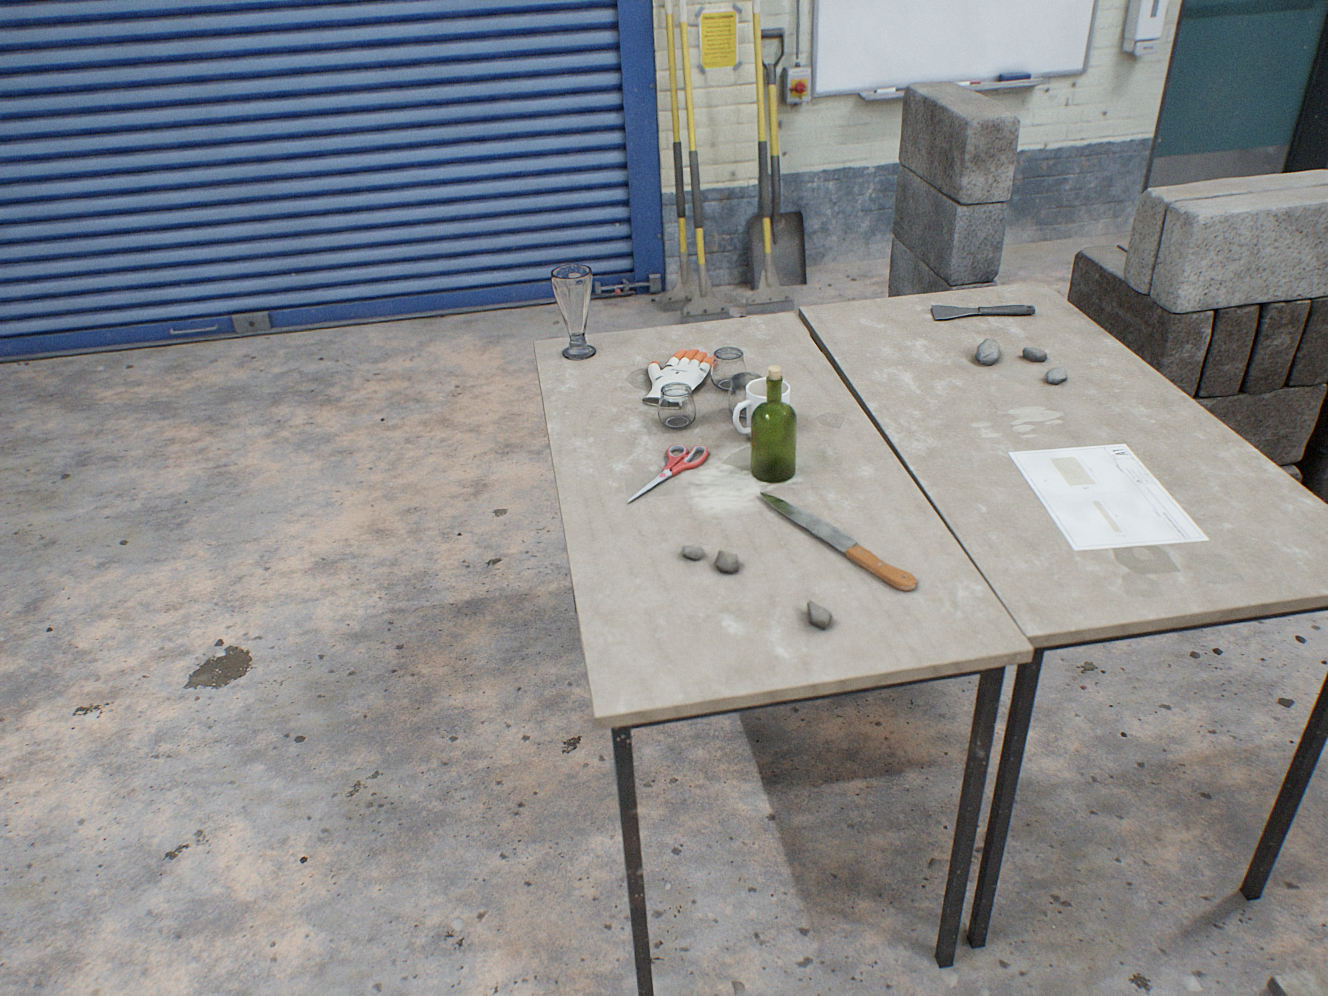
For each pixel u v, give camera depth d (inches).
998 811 65.46
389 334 168.46
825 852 80.60
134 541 121.27
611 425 78.18
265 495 128.52
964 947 73.36
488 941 75.45
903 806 83.98
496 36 154.22
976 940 72.78
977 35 167.95
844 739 90.34
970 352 85.86
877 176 178.44
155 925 77.82
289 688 98.98
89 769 91.39
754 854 80.74
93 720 96.53
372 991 72.58
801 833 82.20
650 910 76.99
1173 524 64.25
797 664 55.24
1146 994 69.88
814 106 170.27
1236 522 64.19
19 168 152.21
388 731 93.63
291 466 134.21
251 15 146.83
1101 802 83.42
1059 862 78.88
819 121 171.72
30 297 162.24
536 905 77.79
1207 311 86.84
